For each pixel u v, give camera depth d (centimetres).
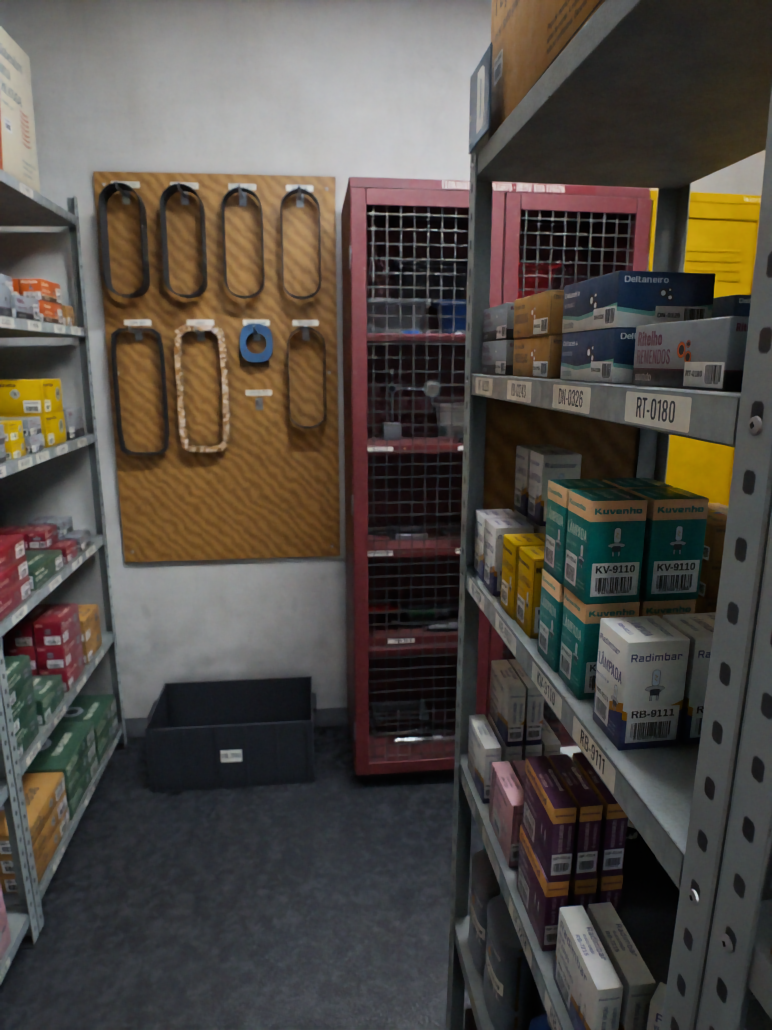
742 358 40.4
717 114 67.9
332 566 256.4
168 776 227.3
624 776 52.5
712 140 76.1
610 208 195.9
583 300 60.8
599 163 85.8
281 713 263.4
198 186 220.3
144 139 216.8
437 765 230.2
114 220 219.5
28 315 177.5
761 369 34.9
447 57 221.9
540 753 101.0
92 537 233.2
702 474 220.7
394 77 221.4
